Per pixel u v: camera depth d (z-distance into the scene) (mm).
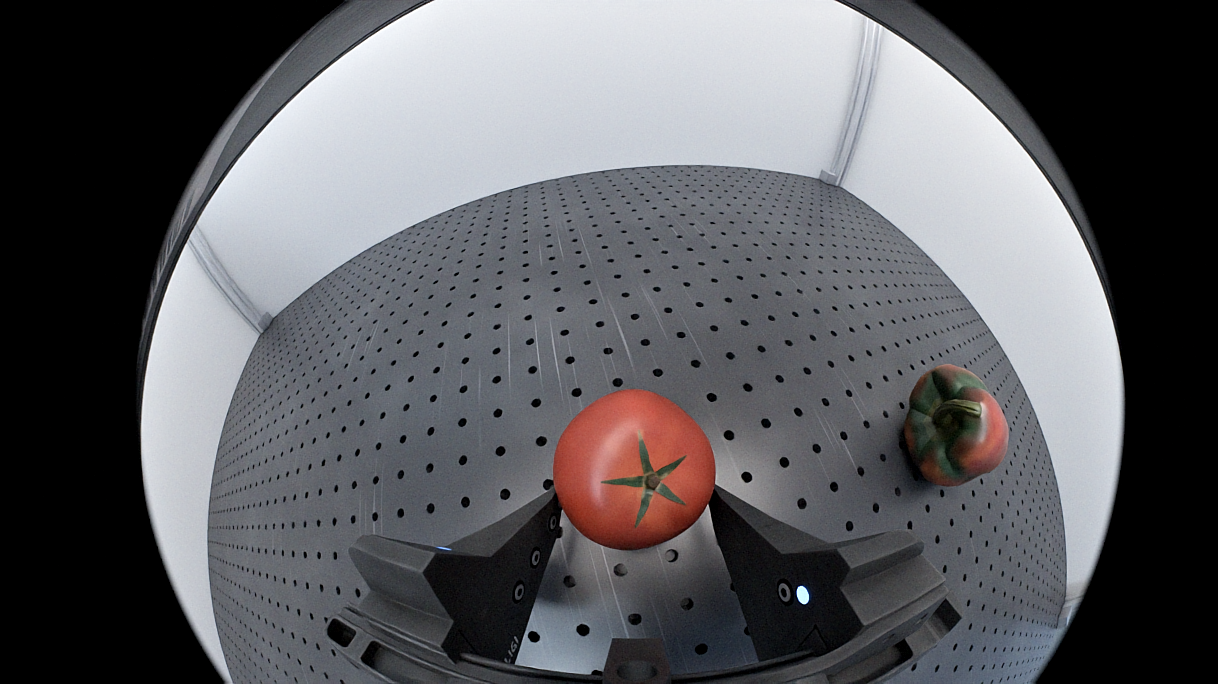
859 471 141
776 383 168
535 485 142
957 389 96
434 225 320
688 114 304
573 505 92
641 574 120
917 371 172
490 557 64
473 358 184
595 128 306
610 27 157
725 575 117
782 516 129
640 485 90
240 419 166
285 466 139
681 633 105
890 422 151
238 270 153
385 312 223
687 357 179
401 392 173
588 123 296
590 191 324
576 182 348
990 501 107
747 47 185
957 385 96
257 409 173
